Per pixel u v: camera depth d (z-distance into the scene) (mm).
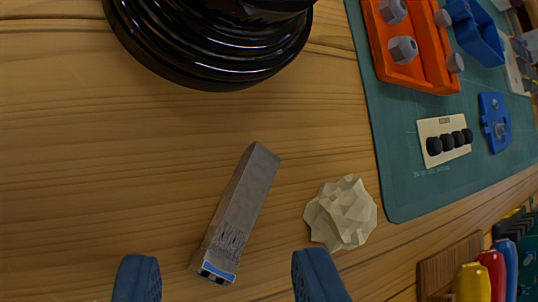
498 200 311
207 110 142
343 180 159
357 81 199
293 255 112
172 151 130
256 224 145
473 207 268
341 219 147
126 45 122
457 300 182
